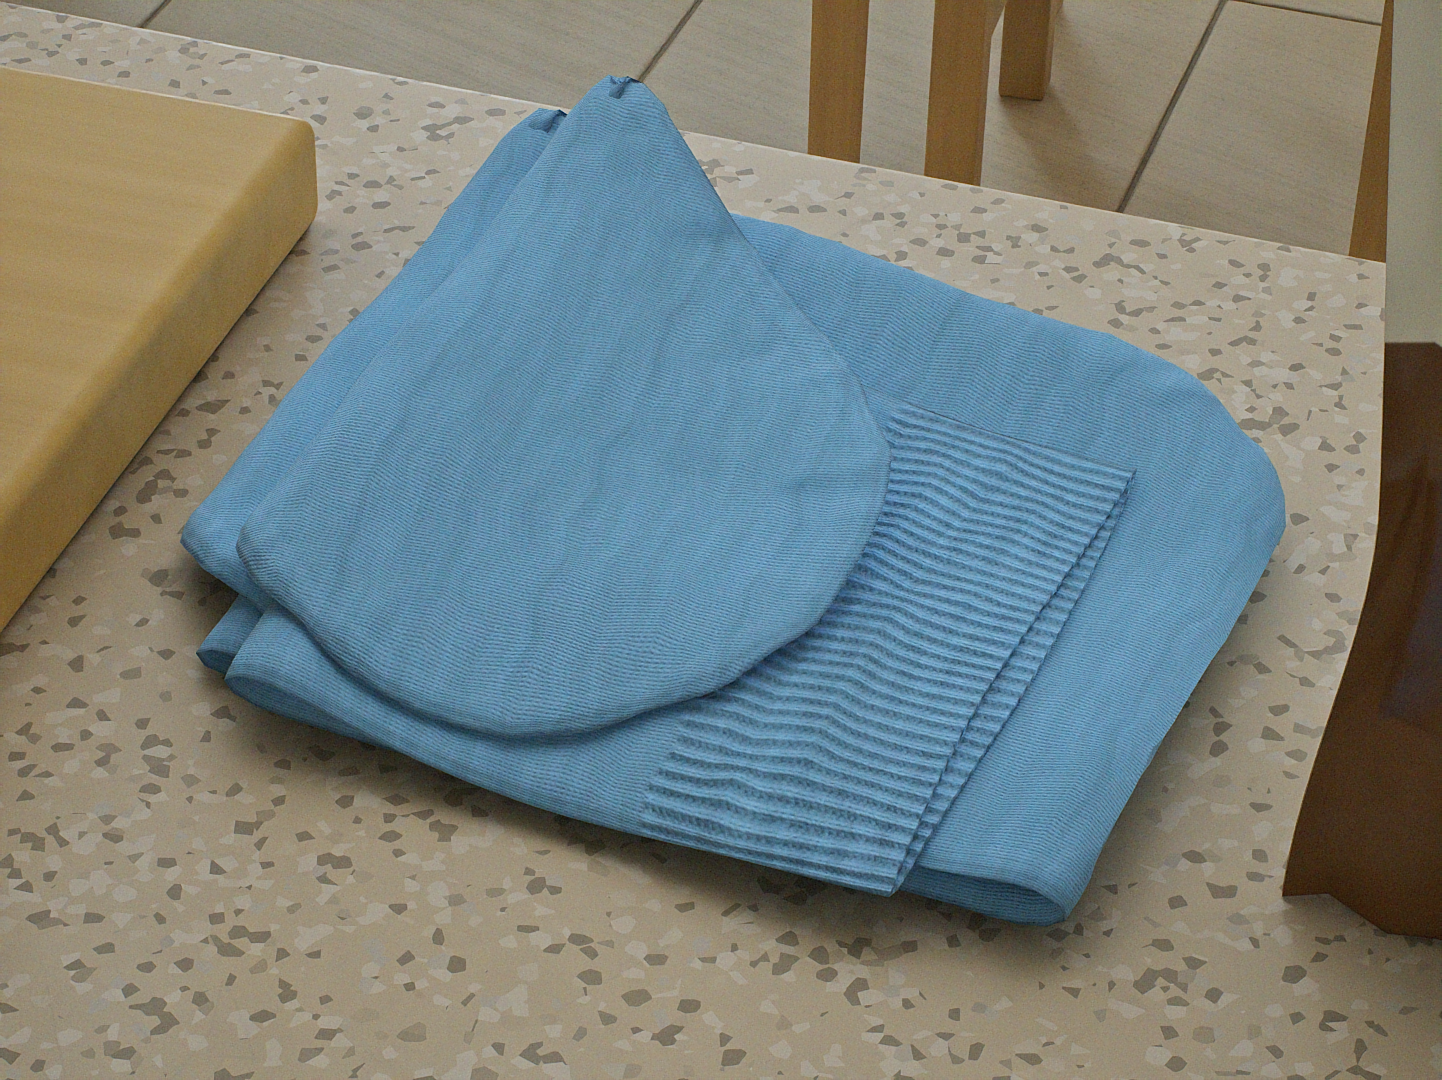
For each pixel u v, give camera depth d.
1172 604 0.459
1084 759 0.433
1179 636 0.454
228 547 0.469
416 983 0.418
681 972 0.421
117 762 0.449
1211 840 0.442
